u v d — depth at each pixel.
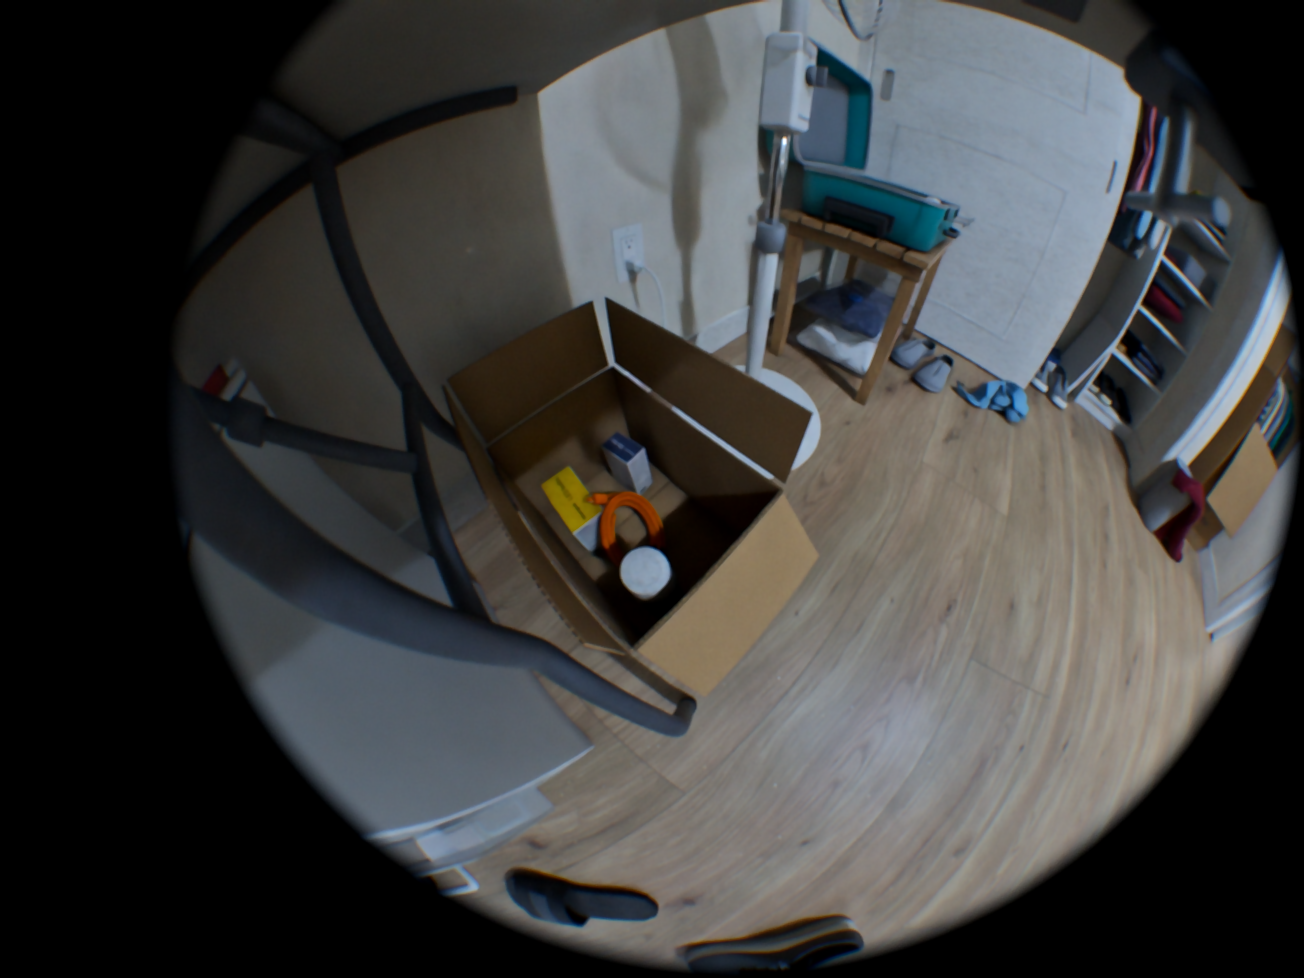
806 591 0.503
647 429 0.574
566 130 0.334
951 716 0.298
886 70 0.645
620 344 0.485
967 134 0.630
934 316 1.105
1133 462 0.683
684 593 0.484
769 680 0.388
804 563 0.393
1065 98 0.291
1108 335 0.771
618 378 0.540
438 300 0.327
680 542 0.552
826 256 1.270
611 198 0.474
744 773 0.267
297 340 0.140
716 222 0.709
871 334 0.825
